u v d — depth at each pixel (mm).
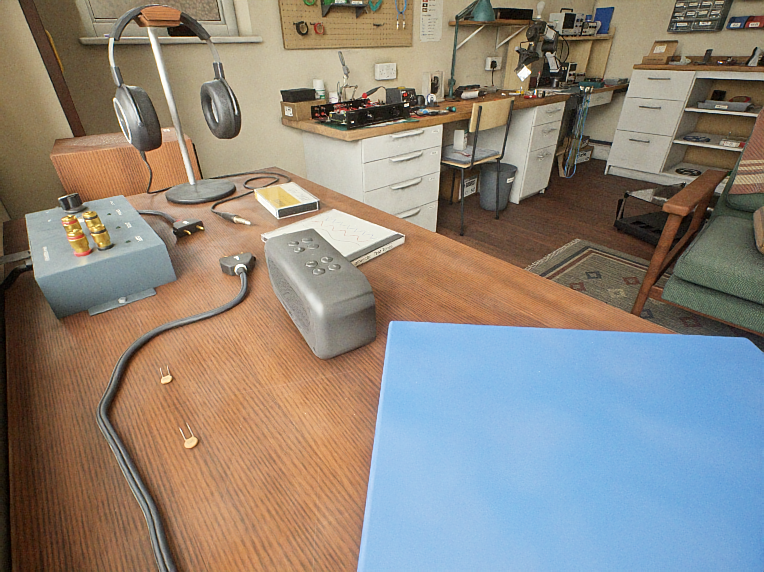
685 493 161
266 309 383
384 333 348
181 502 222
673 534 147
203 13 1922
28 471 240
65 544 204
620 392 207
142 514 216
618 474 168
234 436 259
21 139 887
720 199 1766
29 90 864
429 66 2714
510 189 2862
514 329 254
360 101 2132
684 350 234
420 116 2104
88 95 1624
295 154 2327
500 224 2698
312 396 287
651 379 215
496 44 3045
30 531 210
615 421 191
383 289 410
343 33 2200
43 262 376
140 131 556
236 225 563
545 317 364
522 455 177
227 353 329
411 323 261
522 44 3014
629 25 3543
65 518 215
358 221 545
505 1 2934
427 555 143
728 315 1314
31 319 375
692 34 3246
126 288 403
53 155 745
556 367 224
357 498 222
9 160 888
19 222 588
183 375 308
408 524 152
